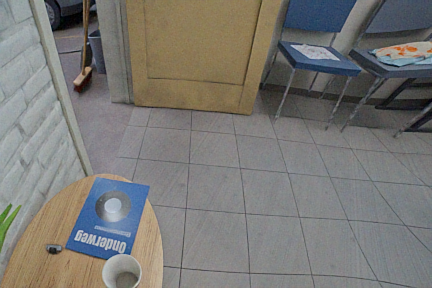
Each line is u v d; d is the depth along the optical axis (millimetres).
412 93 1651
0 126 440
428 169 1234
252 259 935
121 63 1514
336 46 1485
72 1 3071
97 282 437
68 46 2809
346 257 896
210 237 1019
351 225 1001
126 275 443
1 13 390
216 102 1589
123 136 1499
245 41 1242
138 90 1612
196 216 1095
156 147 1419
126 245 487
